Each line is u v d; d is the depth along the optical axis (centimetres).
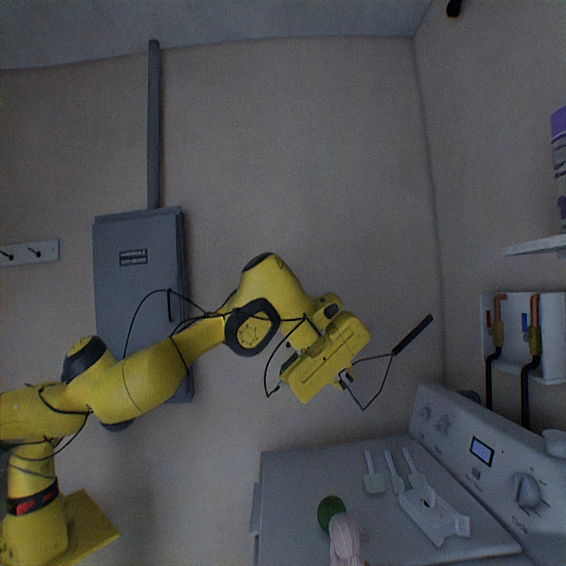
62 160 130.2
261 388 130.3
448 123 114.4
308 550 61.4
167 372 61.7
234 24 123.5
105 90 131.0
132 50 129.9
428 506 65.7
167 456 129.2
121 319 117.7
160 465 129.1
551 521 52.4
